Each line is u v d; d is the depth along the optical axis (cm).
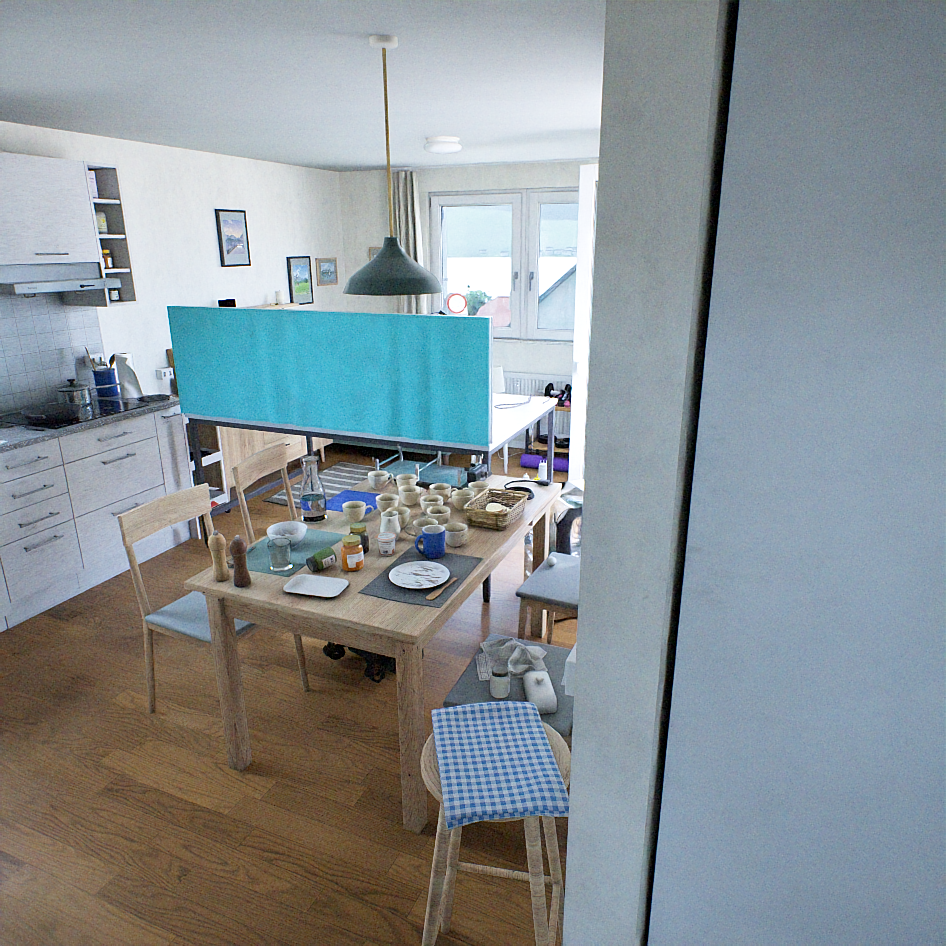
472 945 187.7
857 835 101.8
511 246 595.1
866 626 92.8
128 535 257.8
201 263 498.1
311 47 229.8
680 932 119.5
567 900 118.2
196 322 382.5
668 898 118.5
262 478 561.9
